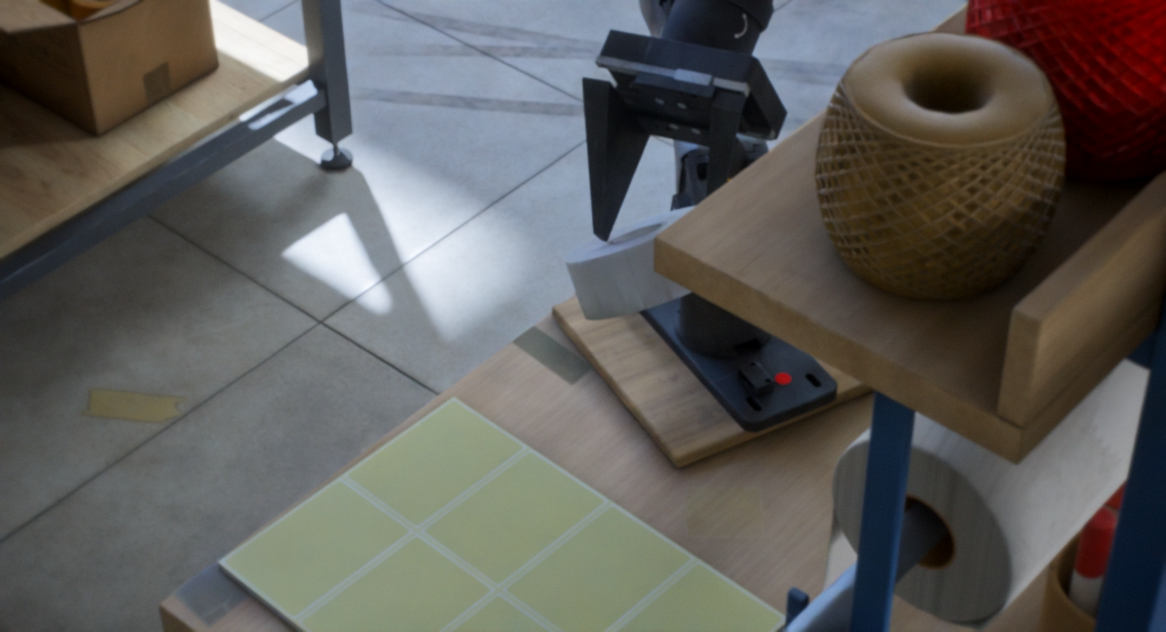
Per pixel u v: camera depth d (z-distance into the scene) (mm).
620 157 1301
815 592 1333
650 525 1379
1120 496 1390
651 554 1351
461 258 2877
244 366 2716
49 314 2801
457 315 2786
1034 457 967
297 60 2963
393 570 1344
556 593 1327
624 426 1451
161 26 2831
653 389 1464
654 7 1513
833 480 1010
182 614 1327
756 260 836
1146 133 846
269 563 1351
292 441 2609
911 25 3300
